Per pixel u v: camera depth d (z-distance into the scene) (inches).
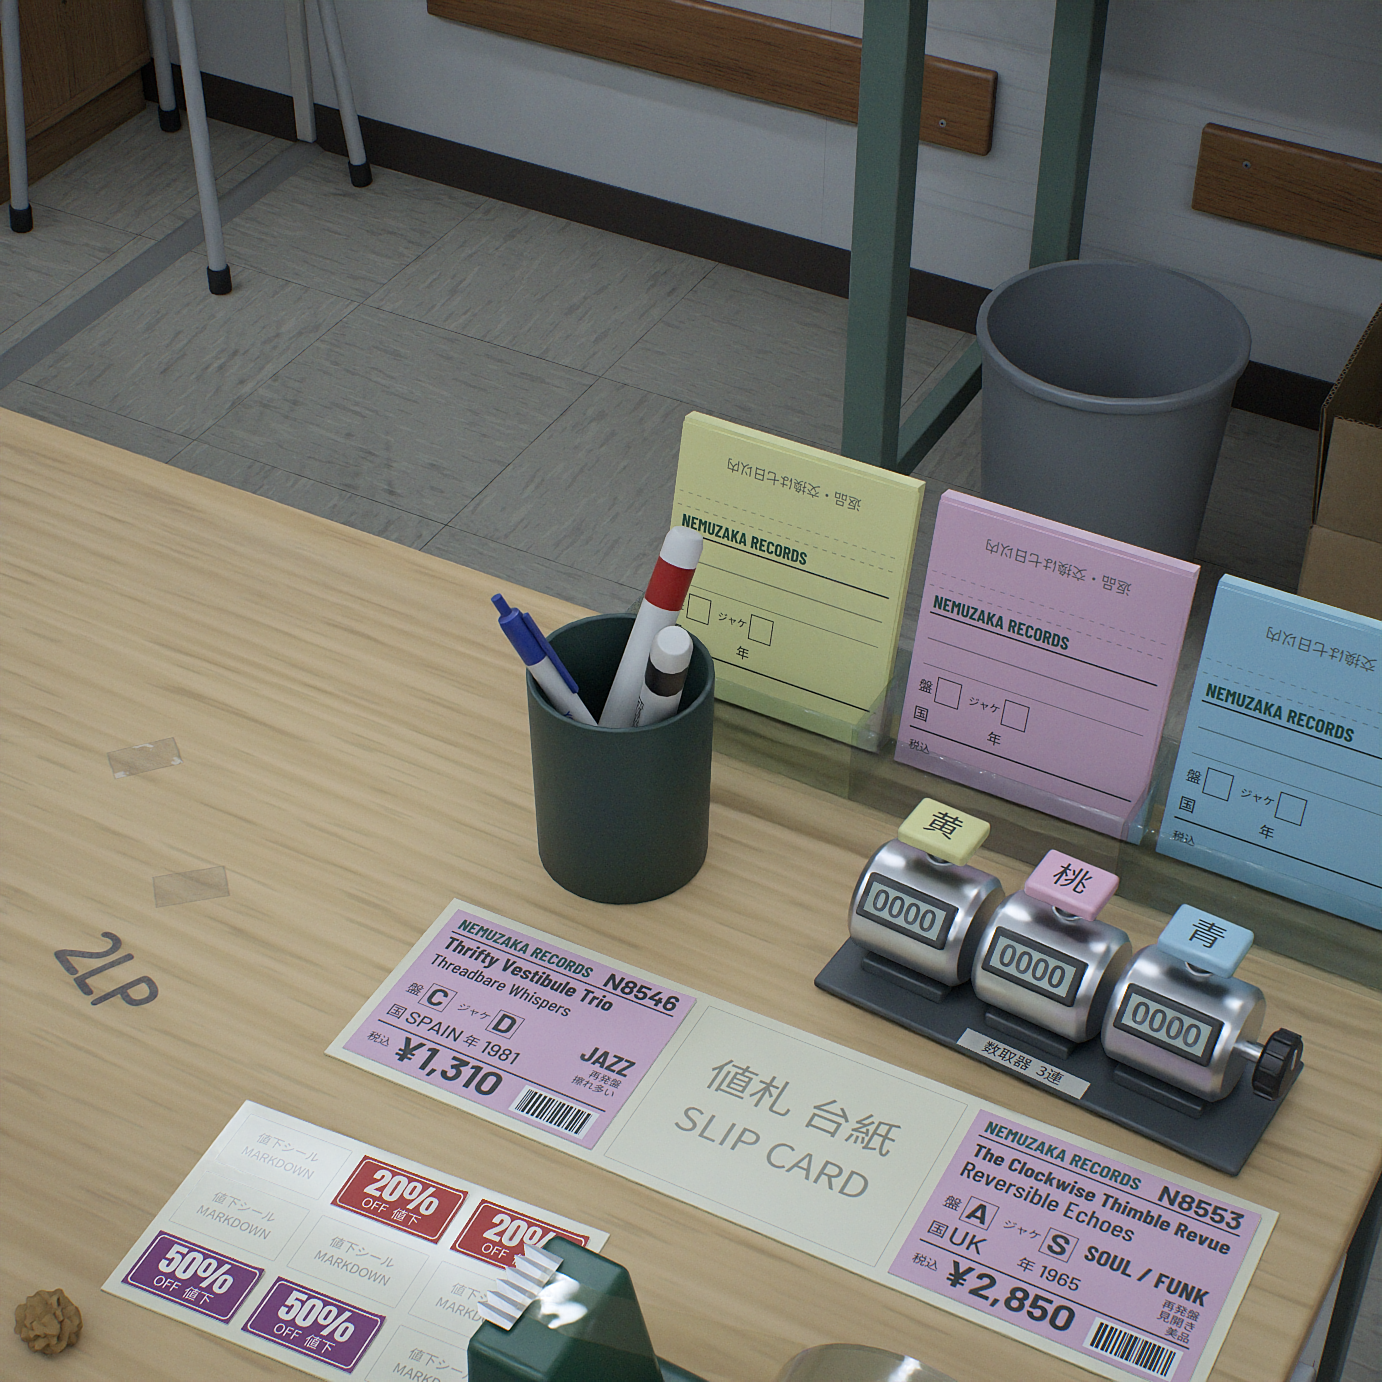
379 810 42.25
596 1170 36.59
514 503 102.63
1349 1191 36.40
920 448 96.44
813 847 41.65
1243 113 100.47
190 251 117.16
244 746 43.44
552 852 40.56
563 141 117.19
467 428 106.59
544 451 105.37
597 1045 38.30
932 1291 34.99
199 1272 35.14
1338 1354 46.14
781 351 111.17
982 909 37.96
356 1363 34.04
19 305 113.57
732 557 43.03
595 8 111.37
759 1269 35.30
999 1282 35.09
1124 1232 35.74
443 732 43.74
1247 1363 34.21
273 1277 35.10
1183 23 99.56
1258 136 100.33
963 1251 35.48
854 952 39.48
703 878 41.09
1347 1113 37.48
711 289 114.98
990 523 40.60
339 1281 35.06
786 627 43.05
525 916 40.42
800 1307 34.83
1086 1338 34.41
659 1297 34.94
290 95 123.53
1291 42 97.91
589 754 38.61
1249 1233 35.72
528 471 104.30
